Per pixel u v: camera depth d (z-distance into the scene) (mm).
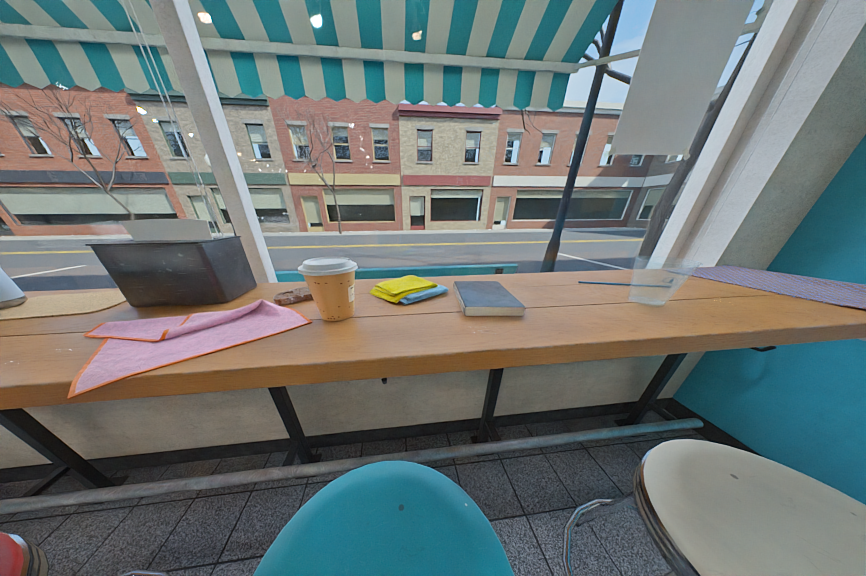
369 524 330
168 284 461
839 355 742
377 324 398
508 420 1124
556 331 371
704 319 409
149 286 458
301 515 347
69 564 704
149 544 745
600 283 614
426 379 936
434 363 319
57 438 764
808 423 807
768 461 413
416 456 782
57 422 819
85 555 722
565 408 1143
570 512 818
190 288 469
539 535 760
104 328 372
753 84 695
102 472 956
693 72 680
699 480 382
